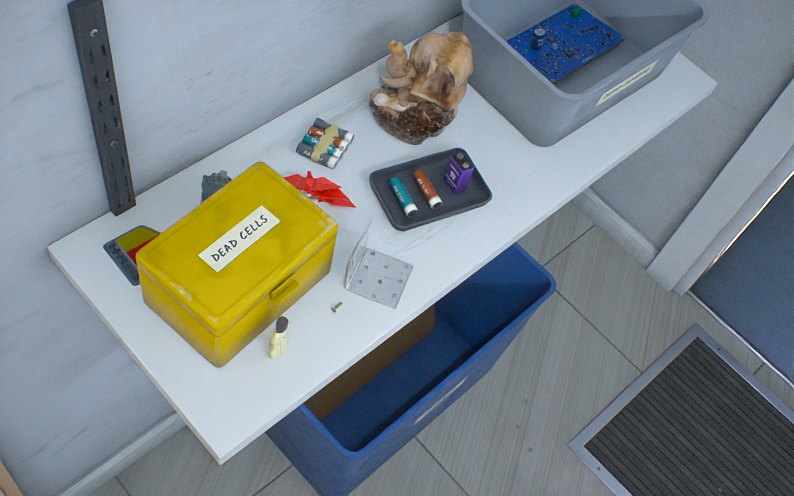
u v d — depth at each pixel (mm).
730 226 1706
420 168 1069
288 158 1052
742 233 1724
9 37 710
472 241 1030
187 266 848
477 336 1732
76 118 833
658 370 1805
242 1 880
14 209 864
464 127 1119
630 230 1912
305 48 1019
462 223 1041
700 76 1234
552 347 1802
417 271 997
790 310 1737
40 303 1013
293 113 1089
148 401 1436
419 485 1610
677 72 1232
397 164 1052
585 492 1652
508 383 1745
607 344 1826
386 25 1110
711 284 1861
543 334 1815
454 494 1612
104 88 813
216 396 885
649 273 1926
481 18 1130
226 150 1044
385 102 1055
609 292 1894
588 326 1841
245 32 919
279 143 1062
